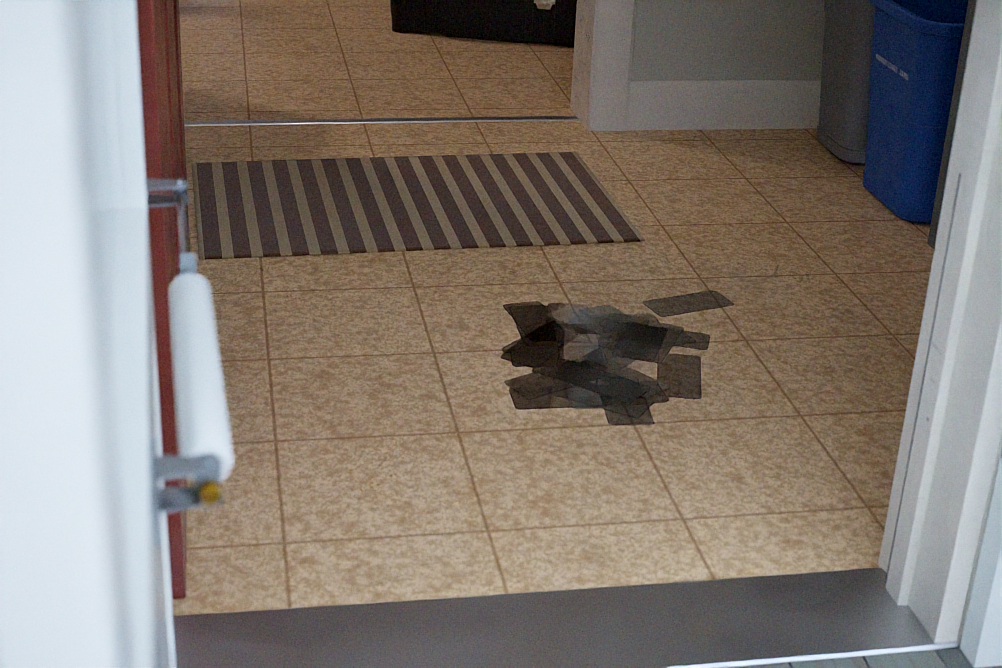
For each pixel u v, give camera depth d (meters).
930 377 1.636
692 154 3.214
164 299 1.522
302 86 3.552
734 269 2.645
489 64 3.796
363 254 2.635
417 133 3.264
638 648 1.645
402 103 3.460
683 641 1.660
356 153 3.126
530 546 1.826
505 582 1.755
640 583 1.765
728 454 2.050
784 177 3.105
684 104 3.344
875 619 1.711
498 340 2.344
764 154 3.236
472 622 1.676
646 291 2.541
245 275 2.530
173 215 1.830
